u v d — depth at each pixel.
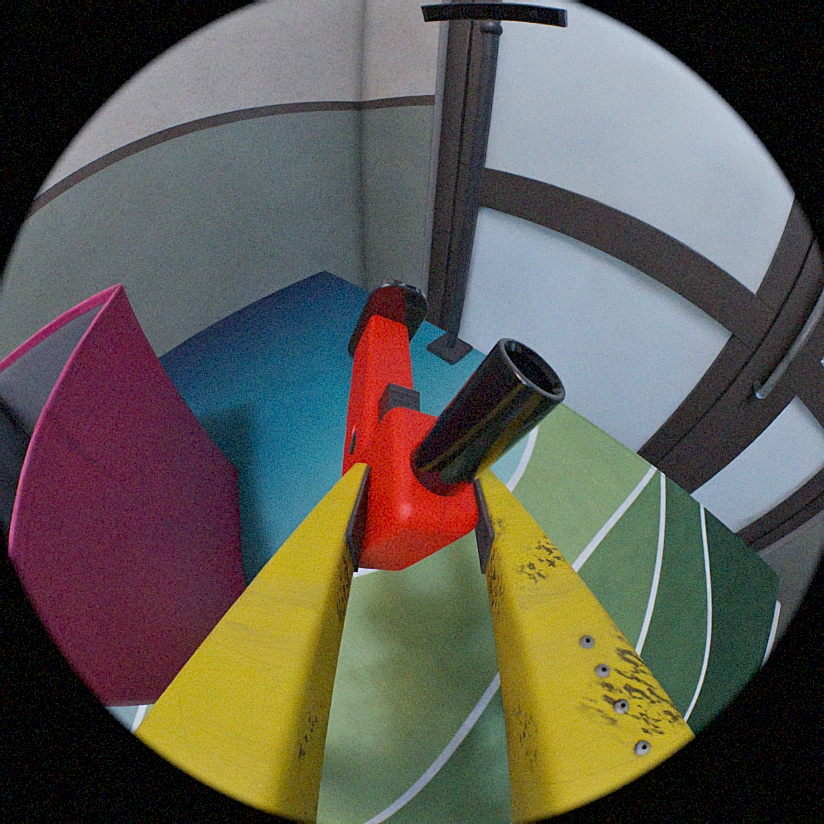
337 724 0.177
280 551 0.061
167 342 0.599
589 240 0.507
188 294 0.583
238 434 0.394
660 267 0.428
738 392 0.398
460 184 0.621
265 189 0.575
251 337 0.541
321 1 0.225
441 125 0.529
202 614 0.153
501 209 0.599
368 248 0.929
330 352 0.516
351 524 0.073
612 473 0.381
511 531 0.069
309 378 0.473
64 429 0.083
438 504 0.078
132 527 0.122
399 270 0.897
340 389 0.461
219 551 0.236
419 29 0.320
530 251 0.637
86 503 0.087
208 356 0.502
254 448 0.382
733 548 0.276
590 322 0.634
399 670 0.224
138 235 0.397
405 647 0.241
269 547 0.298
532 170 0.504
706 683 0.146
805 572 0.243
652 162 0.322
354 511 0.079
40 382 0.137
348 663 0.225
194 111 0.305
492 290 0.782
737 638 0.173
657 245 0.408
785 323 0.252
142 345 0.177
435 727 0.181
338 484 0.089
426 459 0.076
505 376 0.056
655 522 0.327
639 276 0.487
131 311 0.161
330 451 0.388
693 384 0.503
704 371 0.468
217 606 0.181
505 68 0.354
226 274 0.640
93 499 0.093
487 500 0.082
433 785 0.129
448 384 0.479
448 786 0.127
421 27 0.313
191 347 0.520
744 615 0.194
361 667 0.223
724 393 0.430
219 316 0.691
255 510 0.325
